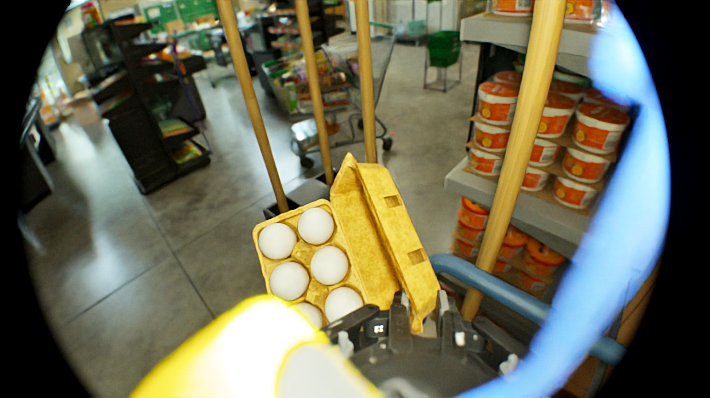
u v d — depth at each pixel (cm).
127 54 194.6
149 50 207.1
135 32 195.0
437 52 337.1
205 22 657.9
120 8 678.8
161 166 246.4
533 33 21.2
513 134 26.7
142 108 218.4
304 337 5.6
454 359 10.4
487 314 83.1
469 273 34.3
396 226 23.8
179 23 612.2
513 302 30.8
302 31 59.8
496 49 75.7
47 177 273.2
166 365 5.2
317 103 69.5
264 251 31.6
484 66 73.4
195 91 355.5
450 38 320.2
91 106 443.0
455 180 68.3
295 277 30.3
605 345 24.4
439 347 15.1
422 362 10.1
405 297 21.3
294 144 248.2
